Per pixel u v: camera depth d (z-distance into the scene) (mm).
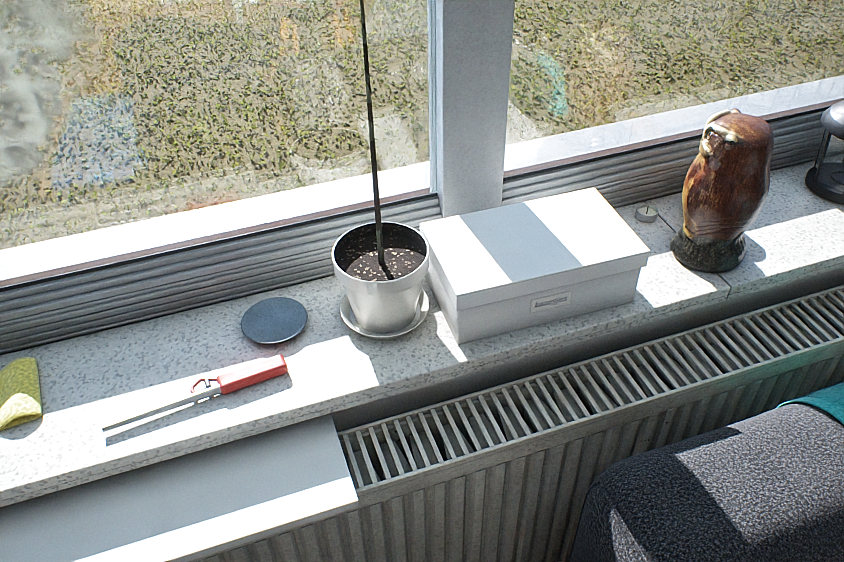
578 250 1074
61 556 899
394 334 1096
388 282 999
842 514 897
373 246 1094
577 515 1281
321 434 1030
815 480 922
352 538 1072
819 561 887
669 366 1169
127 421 973
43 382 1044
